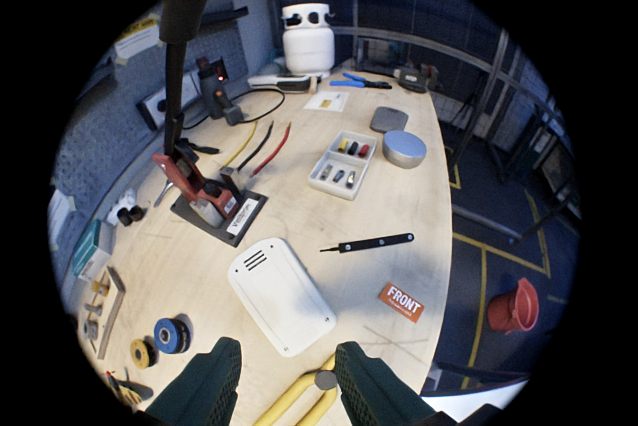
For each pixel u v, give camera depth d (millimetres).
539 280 781
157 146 428
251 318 186
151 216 280
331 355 161
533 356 445
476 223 1185
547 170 1240
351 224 245
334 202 266
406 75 491
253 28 516
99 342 116
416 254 215
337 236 237
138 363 119
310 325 169
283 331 167
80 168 185
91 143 197
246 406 126
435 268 201
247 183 299
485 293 882
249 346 168
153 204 298
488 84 423
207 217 213
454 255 1072
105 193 293
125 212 262
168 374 135
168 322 155
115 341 141
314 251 228
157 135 412
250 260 212
